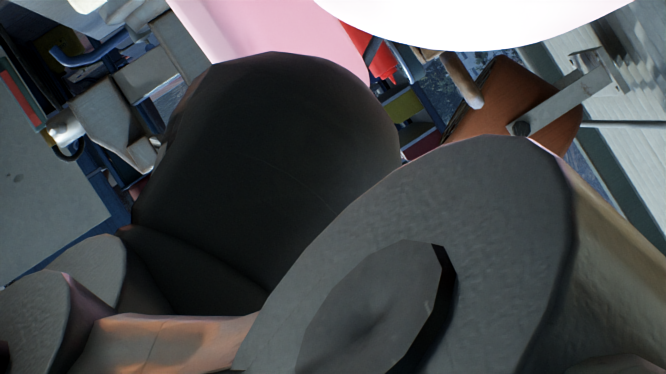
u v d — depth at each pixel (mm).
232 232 111
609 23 3088
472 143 61
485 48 252
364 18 246
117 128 1710
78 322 82
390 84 7251
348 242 63
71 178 3887
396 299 57
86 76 13184
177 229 111
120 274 108
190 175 113
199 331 75
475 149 61
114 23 1741
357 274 60
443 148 63
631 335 54
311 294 63
